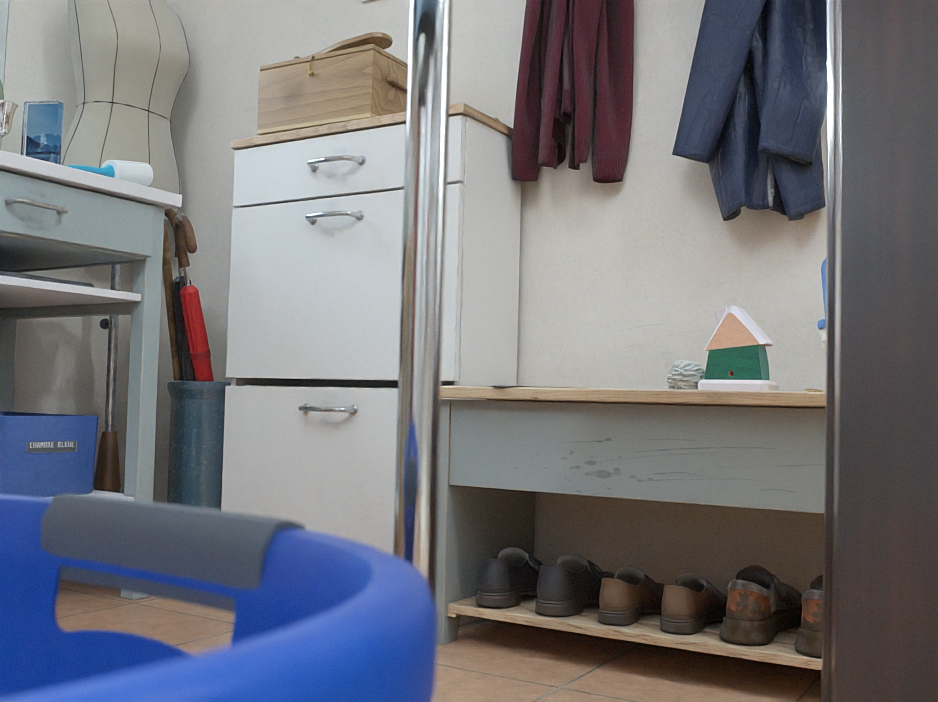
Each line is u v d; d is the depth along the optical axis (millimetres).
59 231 1881
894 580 481
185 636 1760
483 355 1978
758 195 1789
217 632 1798
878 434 487
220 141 2640
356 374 2012
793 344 1818
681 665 1652
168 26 2533
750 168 1789
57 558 414
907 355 484
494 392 1698
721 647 1499
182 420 2307
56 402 2555
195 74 2708
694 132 1813
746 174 1778
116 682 163
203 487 2288
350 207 2045
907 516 480
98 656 391
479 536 1861
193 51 2718
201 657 181
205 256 2646
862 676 483
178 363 2339
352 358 2020
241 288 2197
